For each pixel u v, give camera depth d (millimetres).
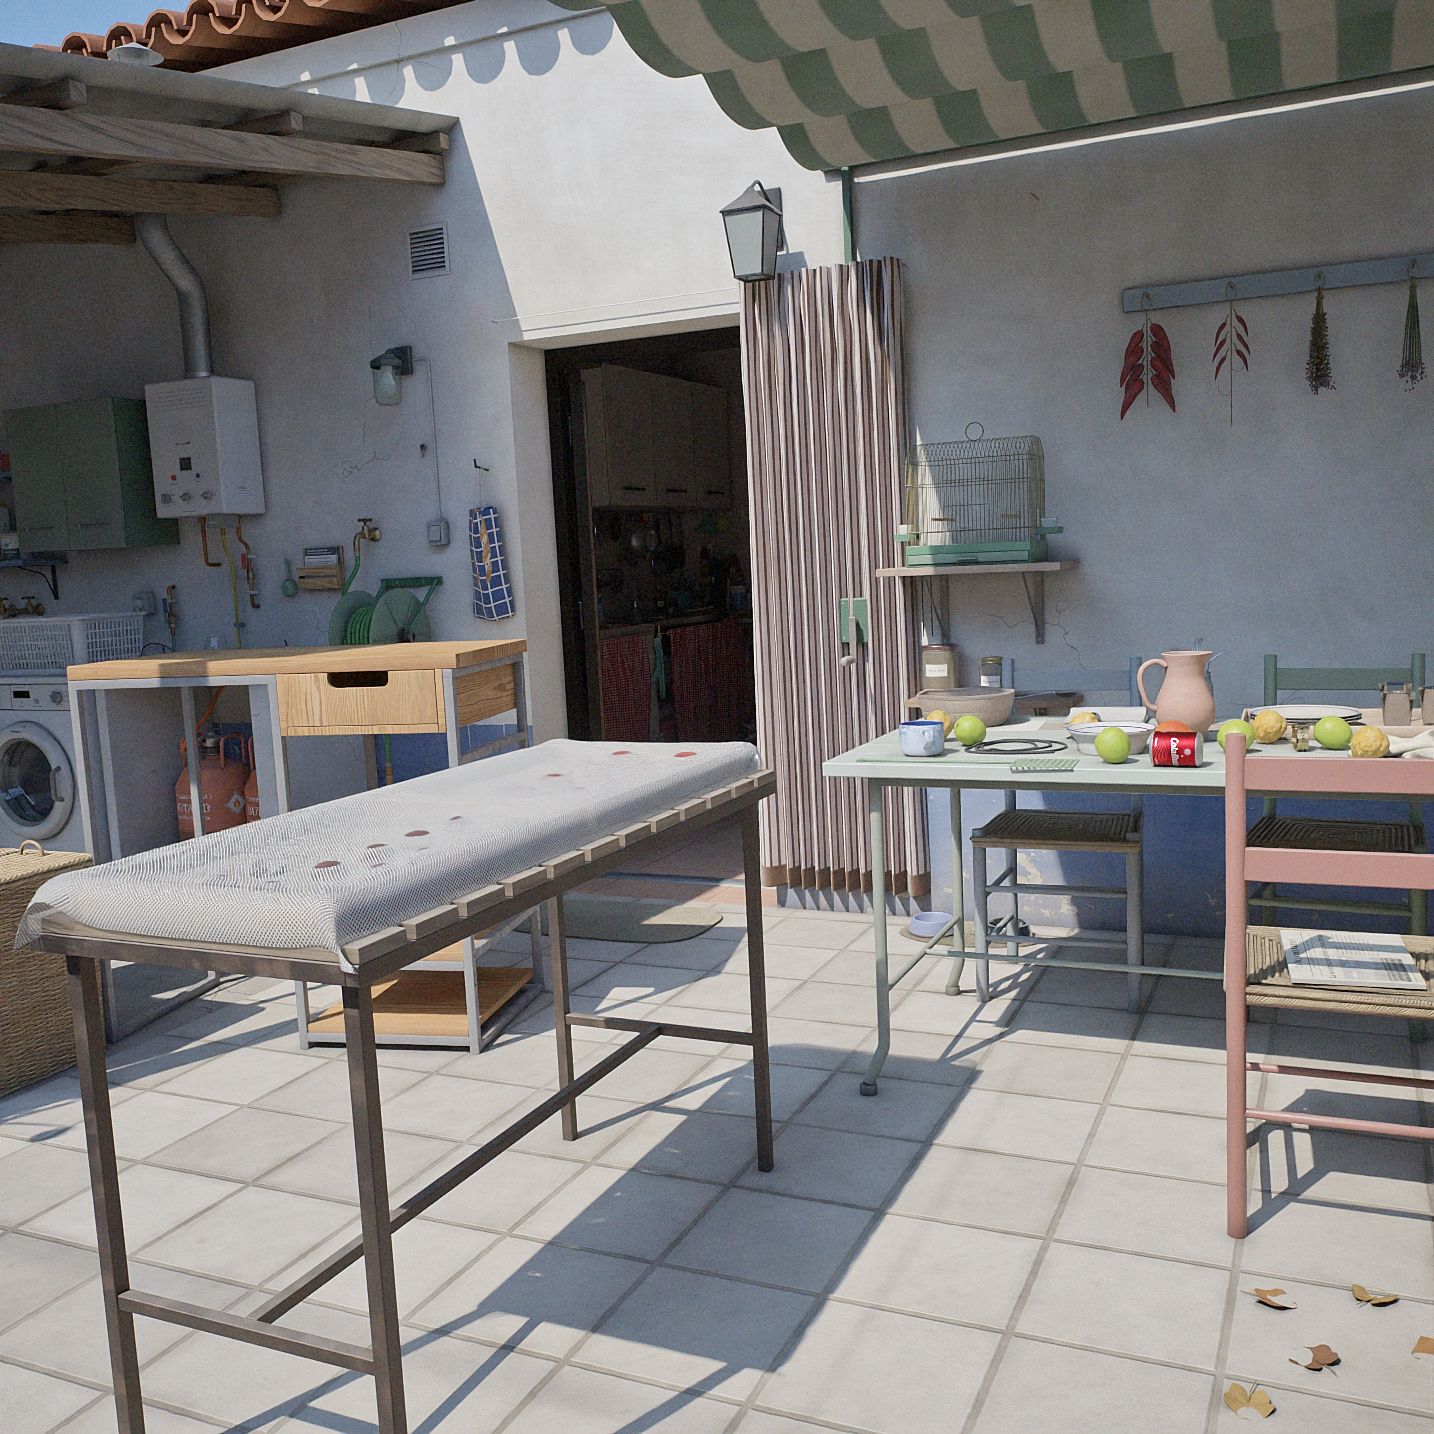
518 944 4277
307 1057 3368
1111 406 3913
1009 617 4116
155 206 4514
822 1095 2980
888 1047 2971
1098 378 3918
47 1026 3313
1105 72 3376
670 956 4070
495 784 2434
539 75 4531
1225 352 3769
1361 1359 1946
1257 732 2819
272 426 5194
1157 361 3762
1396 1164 2531
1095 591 4000
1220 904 3969
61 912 1709
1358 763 2108
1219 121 3699
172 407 5101
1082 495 3980
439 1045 3407
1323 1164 2545
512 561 4825
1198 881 3987
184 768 5229
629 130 4422
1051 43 3062
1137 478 3910
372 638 4669
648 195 4424
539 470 4909
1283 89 3446
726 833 5819
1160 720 2890
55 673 5174
